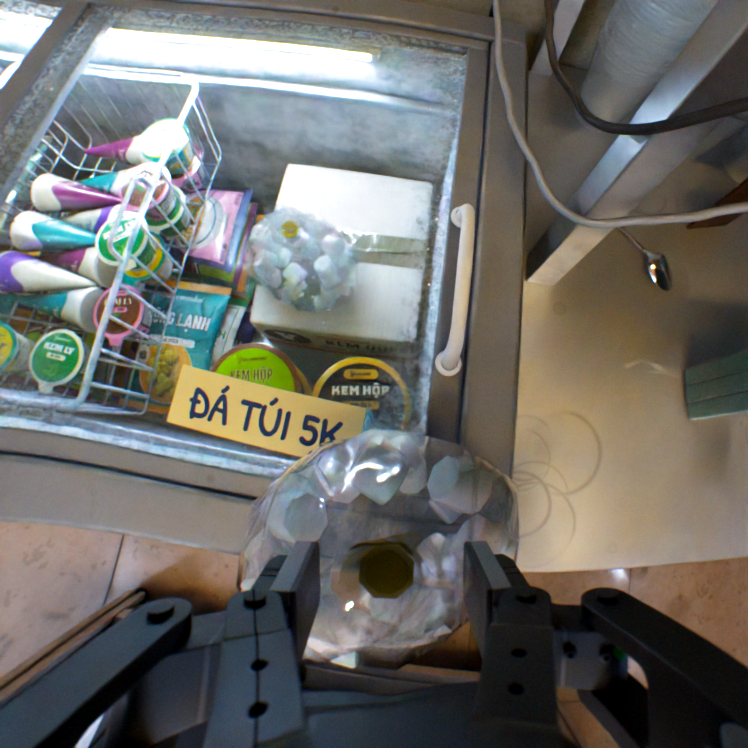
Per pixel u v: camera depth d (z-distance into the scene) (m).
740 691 0.058
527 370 0.419
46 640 0.816
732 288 0.497
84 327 0.508
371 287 0.642
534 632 0.070
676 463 0.410
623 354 0.442
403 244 0.673
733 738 0.051
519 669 0.059
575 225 0.336
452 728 0.054
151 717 0.068
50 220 0.536
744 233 0.532
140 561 0.895
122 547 0.898
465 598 0.125
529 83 0.551
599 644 0.081
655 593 1.070
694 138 0.227
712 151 0.574
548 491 0.382
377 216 0.683
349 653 0.140
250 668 0.057
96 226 0.550
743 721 0.053
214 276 0.757
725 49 0.170
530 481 0.383
